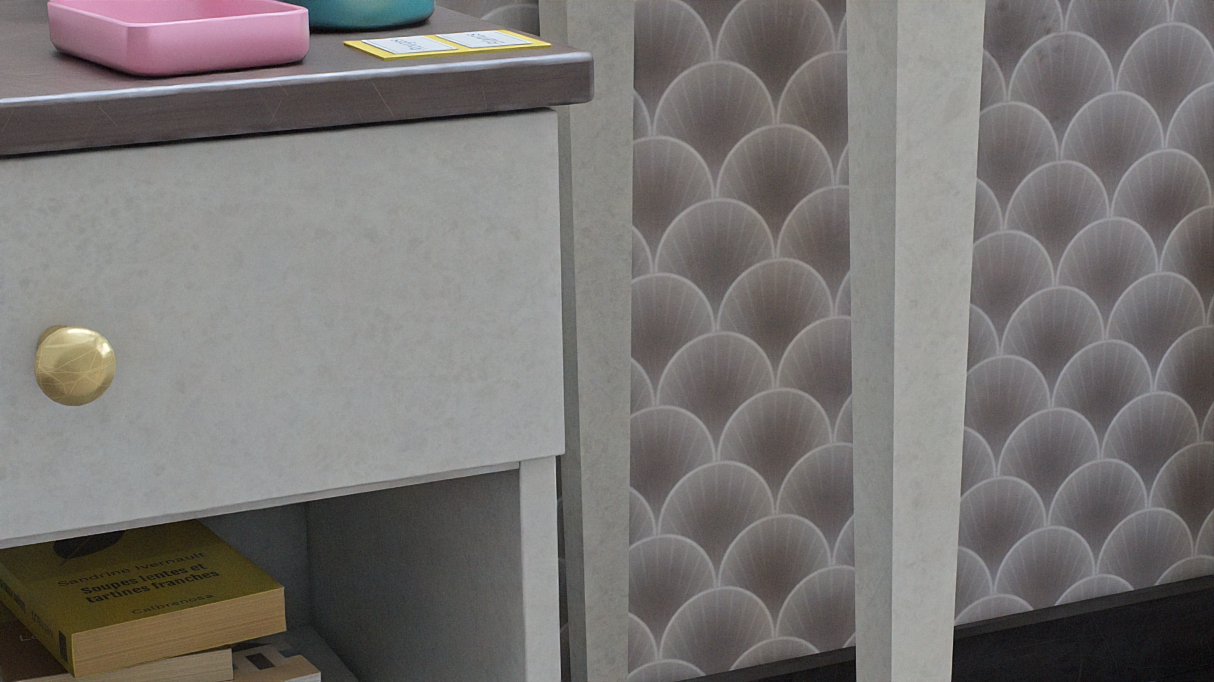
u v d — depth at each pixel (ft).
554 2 4.401
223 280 3.043
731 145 4.806
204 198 3.007
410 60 3.093
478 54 3.137
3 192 2.898
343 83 3.007
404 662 4.011
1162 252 5.335
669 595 4.997
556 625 3.445
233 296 3.054
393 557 3.996
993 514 5.308
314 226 3.078
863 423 3.499
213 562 3.866
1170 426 5.464
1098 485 5.415
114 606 3.681
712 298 4.871
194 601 3.695
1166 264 5.347
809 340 4.995
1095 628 5.465
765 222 4.882
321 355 3.124
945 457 3.467
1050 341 5.261
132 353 3.015
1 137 2.843
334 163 3.069
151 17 3.305
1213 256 5.399
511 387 3.253
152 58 2.952
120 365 3.012
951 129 3.327
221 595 3.719
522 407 3.268
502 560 3.477
